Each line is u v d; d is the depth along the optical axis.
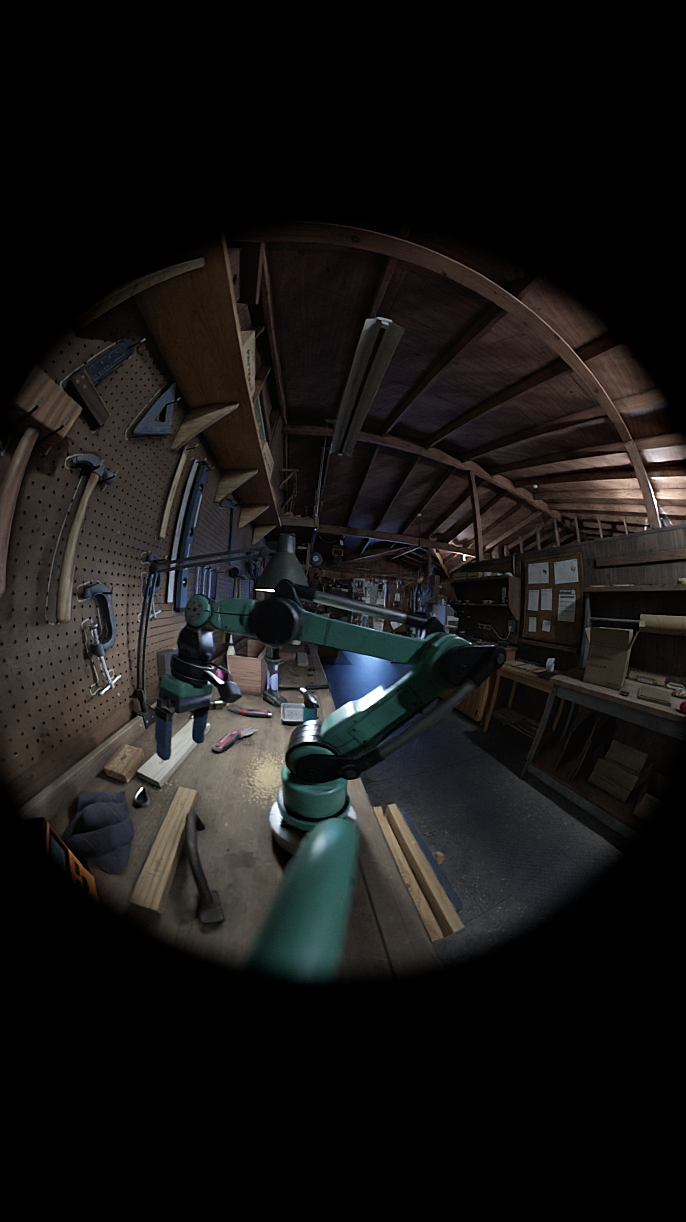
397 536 5.274
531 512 3.708
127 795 0.185
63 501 0.168
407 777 1.347
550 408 0.901
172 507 0.613
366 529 5.457
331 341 0.963
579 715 1.008
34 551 0.125
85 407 0.119
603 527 2.411
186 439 0.496
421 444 2.716
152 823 0.159
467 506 4.110
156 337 0.159
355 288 0.419
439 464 3.147
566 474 1.796
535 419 1.178
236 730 0.577
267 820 0.267
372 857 0.195
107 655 0.344
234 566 1.510
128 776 0.224
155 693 0.580
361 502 4.434
